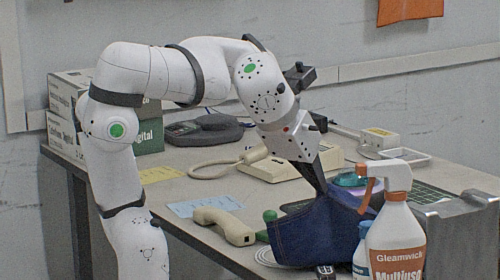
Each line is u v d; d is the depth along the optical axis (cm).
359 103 339.0
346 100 336.2
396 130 348.9
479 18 357.0
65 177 293.2
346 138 278.2
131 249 163.4
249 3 311.2
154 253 163.9
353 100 337.5
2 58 275.3
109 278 306.6
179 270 317.9
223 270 325.9
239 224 204.8
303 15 321.5
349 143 273.2
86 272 287.8
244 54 168.5
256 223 215.3
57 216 294.4
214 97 161.4
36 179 289.0
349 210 180.0
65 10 283.3
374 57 338.2
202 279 322.7
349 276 186.3
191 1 301.5
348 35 331.4
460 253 166.6
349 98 336.6
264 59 165.9
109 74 156.0
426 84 351.3
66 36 284.9
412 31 343.8
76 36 286.3
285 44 320.4
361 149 267.2
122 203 173.7
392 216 158.2
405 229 158.4
